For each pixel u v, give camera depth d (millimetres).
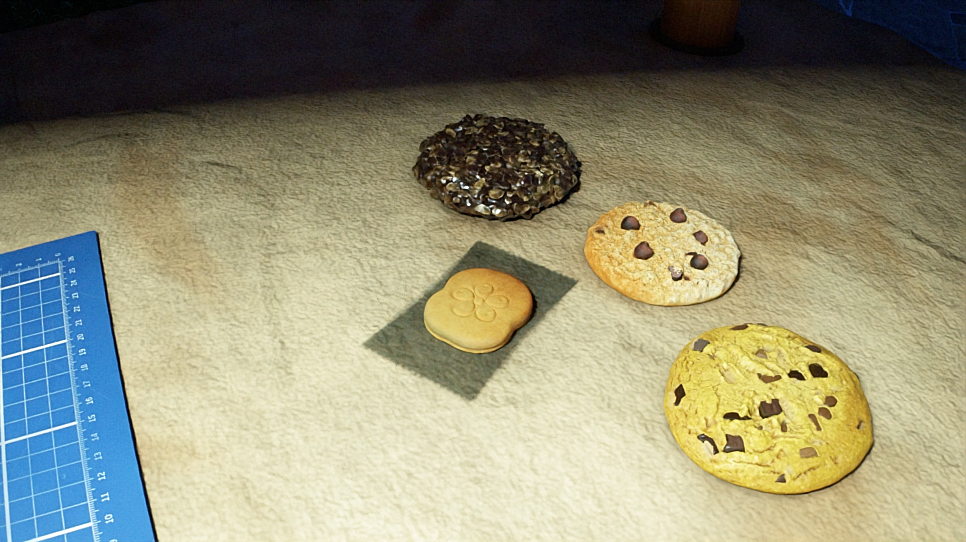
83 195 425
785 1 701
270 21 620
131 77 541
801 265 394
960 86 580
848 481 290
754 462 284
